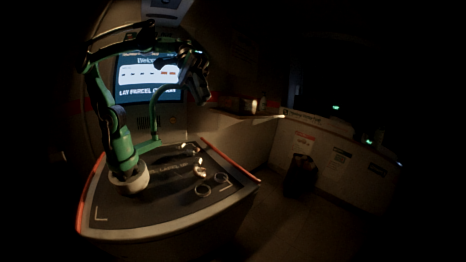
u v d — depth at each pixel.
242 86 0.846
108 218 0.074
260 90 1.011
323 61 1.850
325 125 0.895
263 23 0.737
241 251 0.455
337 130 0.767
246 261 0.357
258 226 0.696
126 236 0.068
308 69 2.242
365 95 0.957
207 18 0.450
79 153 0.178
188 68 0.165
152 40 0.142
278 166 1.519
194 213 0.195
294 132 1.277
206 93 0.166
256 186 0.306
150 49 0.158
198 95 0.179
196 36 0.479
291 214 0.772
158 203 0.192
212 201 0.238
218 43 0.584
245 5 0.529
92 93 0.097
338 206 0.610
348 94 1.472
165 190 0.240
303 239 0.433
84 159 0.210
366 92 0.897
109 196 0.130
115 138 0.157
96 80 0.095
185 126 0.556
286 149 1.396
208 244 0.289
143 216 0.140
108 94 0.139
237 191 0.283
